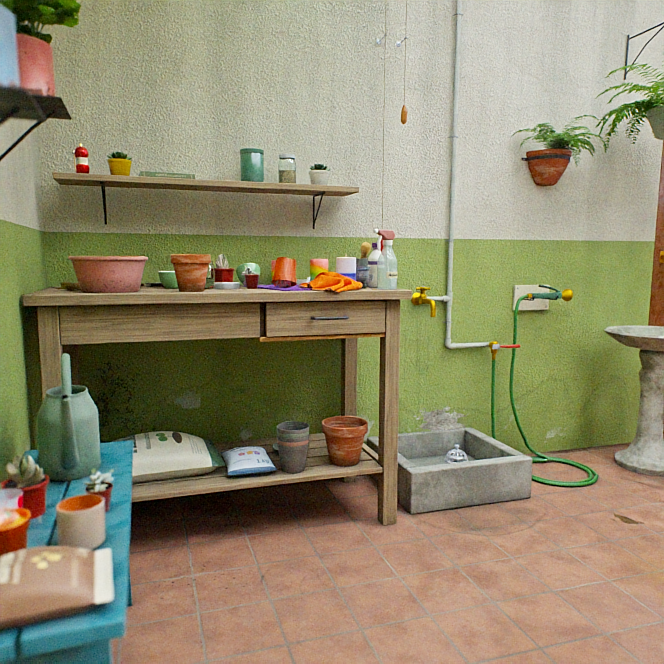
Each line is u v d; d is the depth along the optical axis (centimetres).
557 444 296.6
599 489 247.1
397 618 157.7
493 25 257.8
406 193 254.8
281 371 247.2
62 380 139.3
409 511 221.4
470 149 261.7
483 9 255.4
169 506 228.1
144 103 218.3
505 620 157.3
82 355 222.3
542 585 174.2
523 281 278.7
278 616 158.4
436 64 251.8
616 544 199.8
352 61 240.5
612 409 304.7
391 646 146.5
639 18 280.3
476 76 258.3
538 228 277.6
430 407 271.5
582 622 157.0
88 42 210.4
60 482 137.5
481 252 269.8
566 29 269.1
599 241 289.3
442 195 260.2
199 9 220.3
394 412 207.6
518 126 267.7
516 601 166.0
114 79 214.3
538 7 263.4
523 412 287.9
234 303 185.9
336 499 234.8
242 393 243.1
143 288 205.2
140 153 219.9
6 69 86.9
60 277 216.7
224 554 191.2
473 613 160.2
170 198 225.1
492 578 177.7
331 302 195.1
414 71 249.2
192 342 234.3
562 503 232.6
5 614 82.6
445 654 143.7
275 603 164.3
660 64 287.2
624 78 281.1
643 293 301.6
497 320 276.9
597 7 272.6
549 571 182.0
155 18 216.1
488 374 279.0
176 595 168.2
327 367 253.4
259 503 230.8
